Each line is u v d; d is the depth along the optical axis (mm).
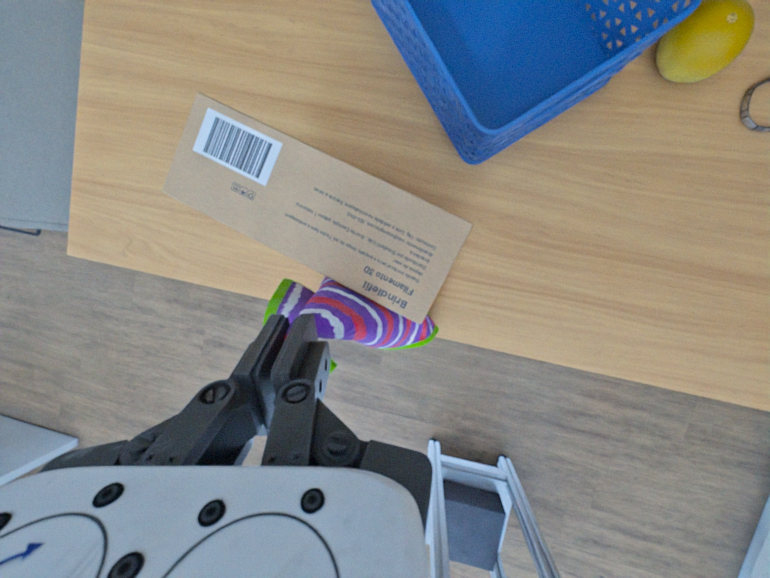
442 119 376
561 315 391
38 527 60
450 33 371
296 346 116
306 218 209
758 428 1169
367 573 53
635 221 370
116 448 92
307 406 94
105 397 1547
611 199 371
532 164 379
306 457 80
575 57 356
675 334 375
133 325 1486
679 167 358
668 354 379
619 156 365
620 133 363
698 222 361
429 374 1317
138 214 456
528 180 381
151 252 459
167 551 55
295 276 433
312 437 88
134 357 1503
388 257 205
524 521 971
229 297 1406
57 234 1494
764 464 1178
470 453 1326
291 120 413
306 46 401
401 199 200
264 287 440
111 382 1534
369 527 59
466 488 1167
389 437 1368
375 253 206
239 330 1415
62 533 58
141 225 457
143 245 459
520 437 1291
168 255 456
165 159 442
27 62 692
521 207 385
